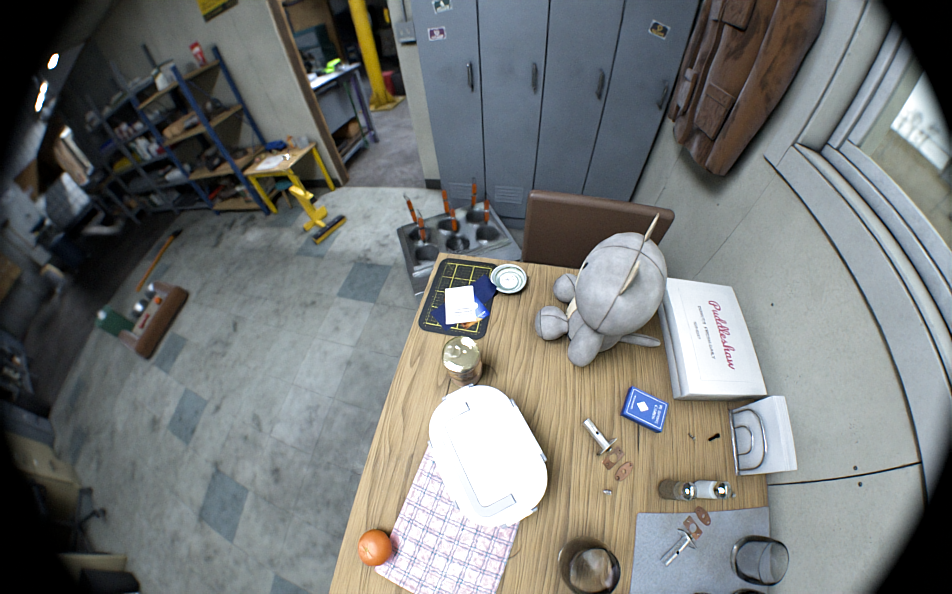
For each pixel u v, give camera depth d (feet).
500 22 2.880
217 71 4.699
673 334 1.780
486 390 1.457
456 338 1.667
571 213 2.263
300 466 3.495
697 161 2.229
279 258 6.182
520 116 3.997
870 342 0.737
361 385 4.267
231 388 4.222
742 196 1.947
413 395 1.813
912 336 0.480
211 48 4.143
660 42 2.575
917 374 0.423
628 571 1.099
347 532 1.303
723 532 1.103
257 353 4.654
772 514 1.070
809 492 0.873
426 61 3.480
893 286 0.608
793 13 0.782
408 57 4.534
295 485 3.322
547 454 1.551
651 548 1.146
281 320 5.086
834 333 0.991
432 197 7.121
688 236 2.899
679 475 1.375
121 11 2.481
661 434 1.542
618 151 4.085
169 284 5.344
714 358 1.577
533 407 1.728
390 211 6.887
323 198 7.578
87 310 5.766
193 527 2.690
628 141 3.893
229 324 5.086
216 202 7.733
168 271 6.402
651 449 1.497
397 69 18.387
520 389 1.804
